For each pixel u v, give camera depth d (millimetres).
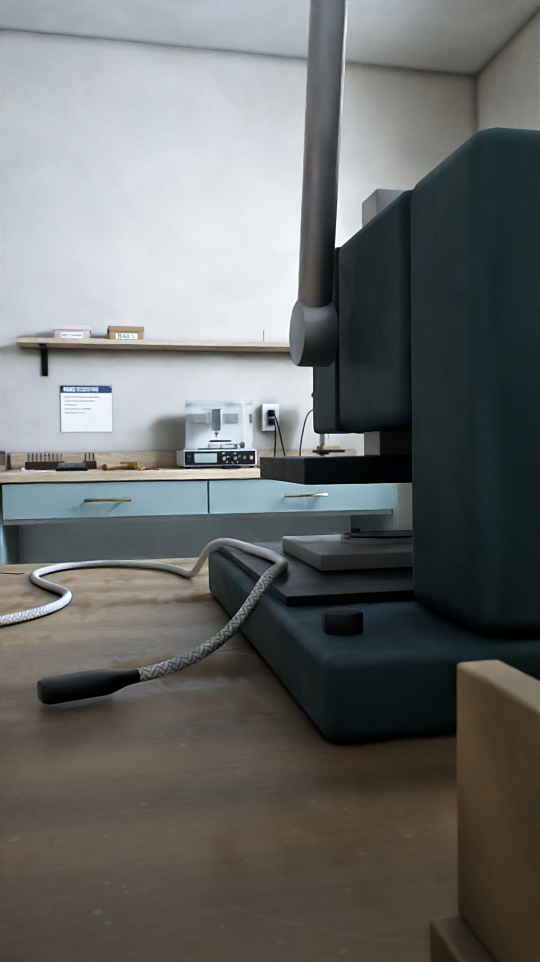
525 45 3345
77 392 3430
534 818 107
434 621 271
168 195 3494
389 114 3699
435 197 267
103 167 3432
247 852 168
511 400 240
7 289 3362
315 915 145
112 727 245
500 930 117
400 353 301
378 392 325
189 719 252
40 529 3406
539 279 241
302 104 3610
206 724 247
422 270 278
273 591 322
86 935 140
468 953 121
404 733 231
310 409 3656
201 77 3511
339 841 172
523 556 243
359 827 178
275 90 3582
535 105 3276
